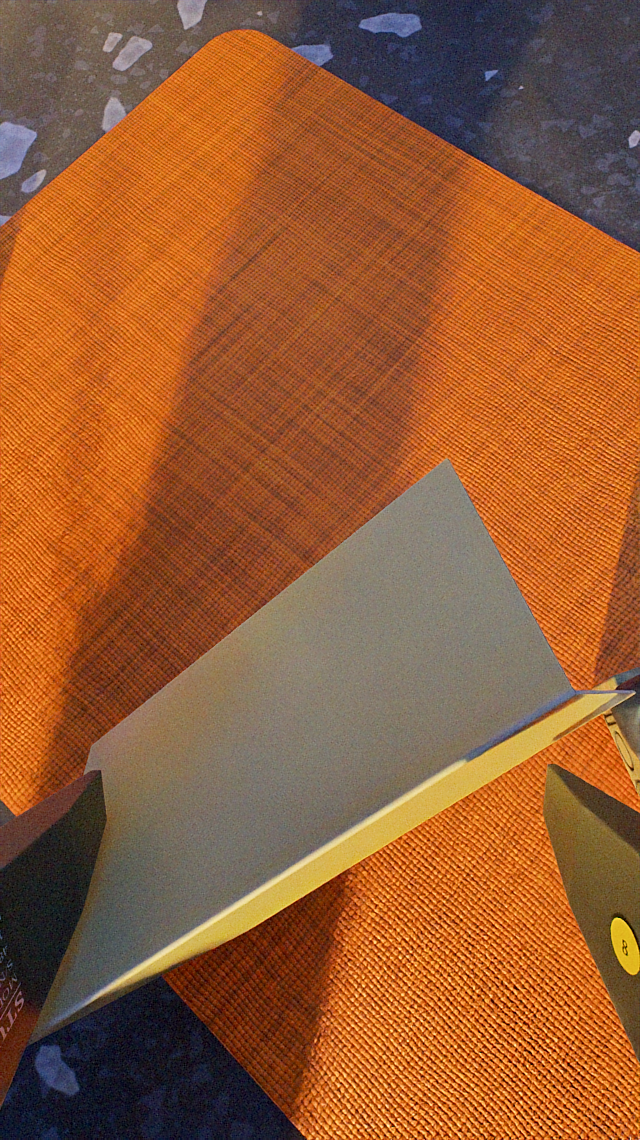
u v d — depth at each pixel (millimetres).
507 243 292
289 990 217
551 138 308
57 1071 217
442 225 298
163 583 260
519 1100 204
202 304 296
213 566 260
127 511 270
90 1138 211
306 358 284
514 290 285
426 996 214
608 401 268
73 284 304
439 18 334
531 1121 203
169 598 258
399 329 284
